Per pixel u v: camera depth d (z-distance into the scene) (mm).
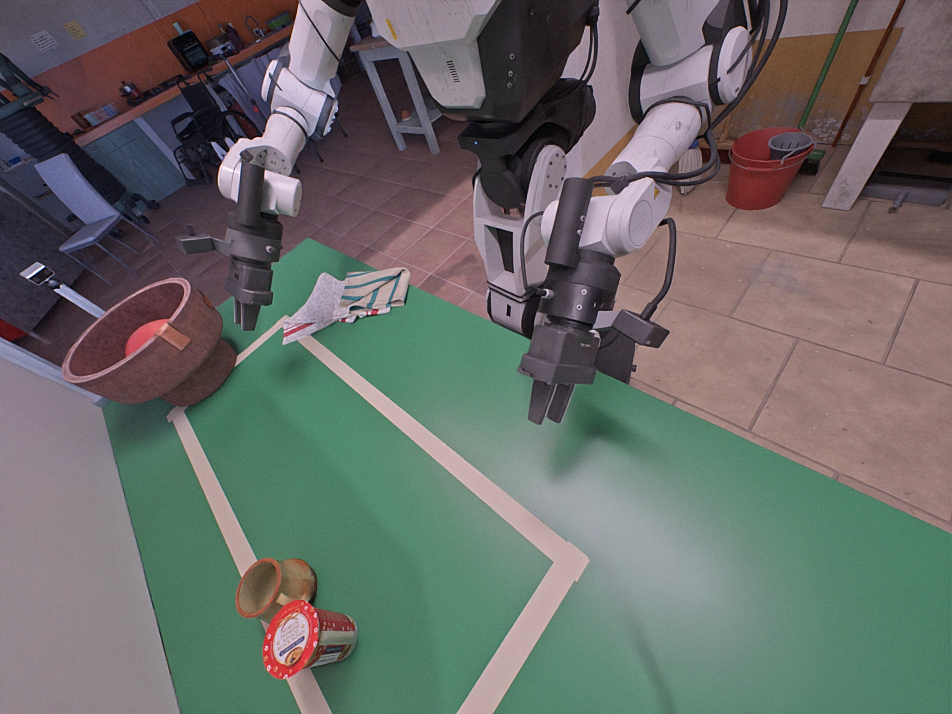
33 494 604
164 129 5282
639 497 492
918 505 969
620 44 1335
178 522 688
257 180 582
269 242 644
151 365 730
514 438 595
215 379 884
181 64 5080
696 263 1676
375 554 547
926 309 1264
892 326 1262
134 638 532
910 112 1647
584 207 400
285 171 697
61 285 851
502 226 770
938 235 1416
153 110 5128
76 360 788
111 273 3849
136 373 721
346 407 741
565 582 458
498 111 563
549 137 697
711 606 407
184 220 4212
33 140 3687
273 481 682
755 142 1754
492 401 649
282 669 395
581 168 1490
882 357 1213
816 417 1162
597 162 1553
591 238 414
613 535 474
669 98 466
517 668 422
